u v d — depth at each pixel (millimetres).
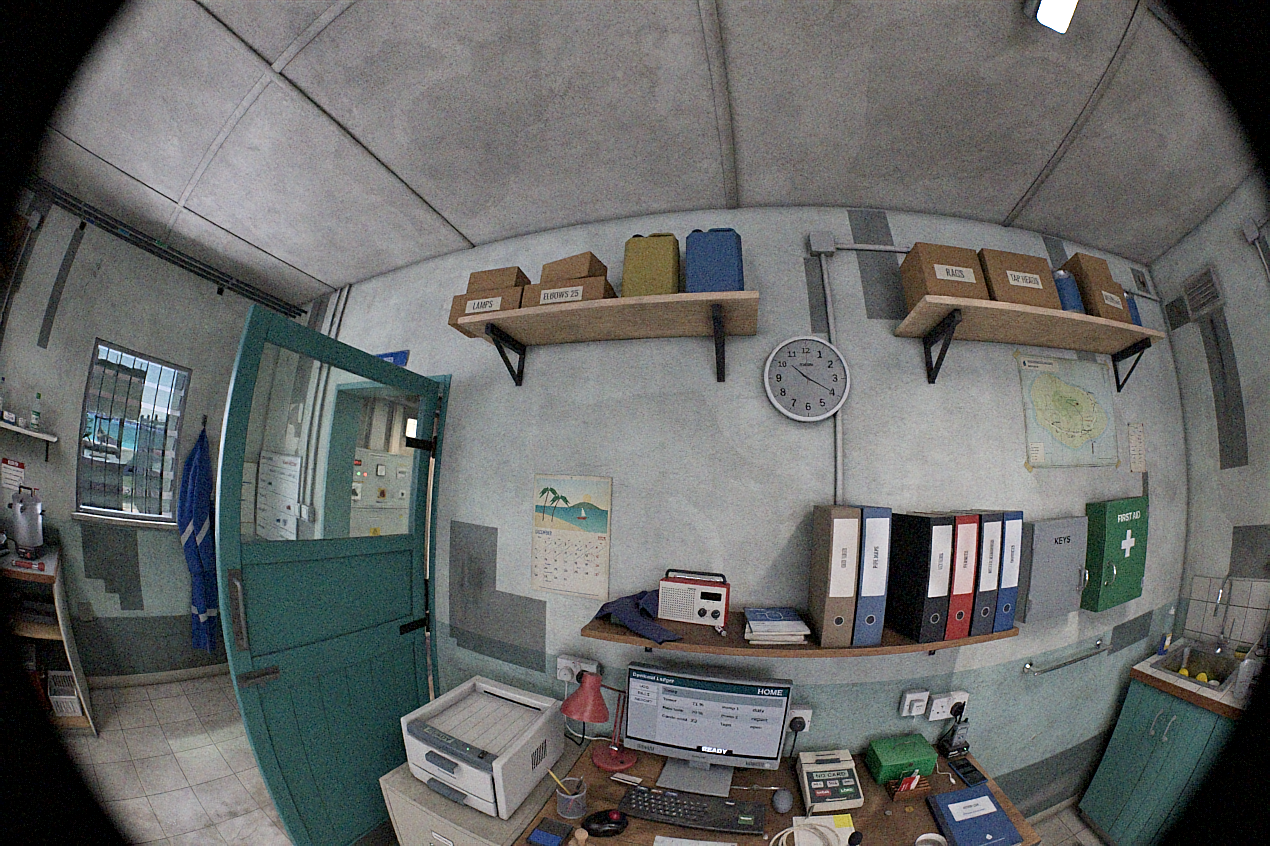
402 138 945
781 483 1147
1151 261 718
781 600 1079
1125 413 791
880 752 787
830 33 586
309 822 492
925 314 941
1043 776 574
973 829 368
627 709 985
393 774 702
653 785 845
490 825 618
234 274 1512
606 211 1427
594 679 889
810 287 1231
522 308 1173
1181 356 621
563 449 1343
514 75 783
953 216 1126
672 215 1415
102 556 594
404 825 612
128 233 640
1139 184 456
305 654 766
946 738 809
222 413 1626
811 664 1012
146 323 987
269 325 741
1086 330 754
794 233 1280
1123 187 528
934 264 919
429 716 855
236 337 1701
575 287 1197
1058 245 973
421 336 1630
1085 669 659
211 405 1538
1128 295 685
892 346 1127
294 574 805
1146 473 709
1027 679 759
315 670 785
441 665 1312
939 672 885
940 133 783
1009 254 835
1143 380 763
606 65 772
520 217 1455
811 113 862
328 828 545
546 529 1303
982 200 985
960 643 669
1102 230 784
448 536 1401
